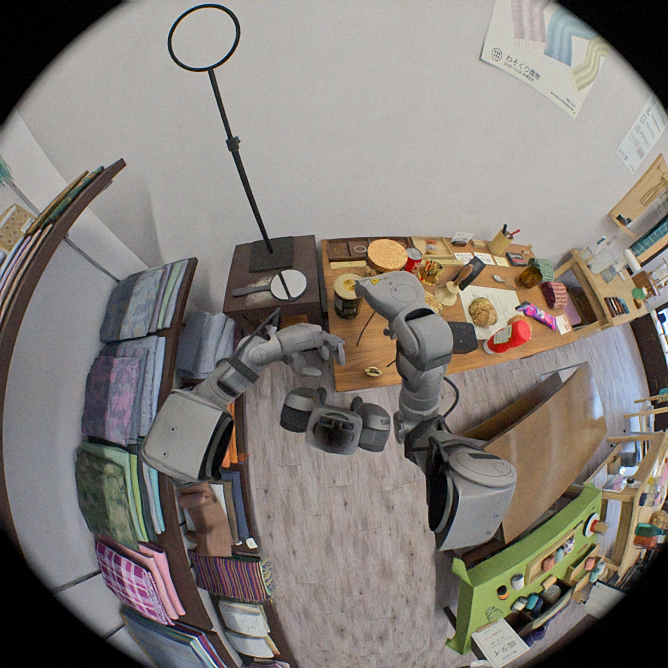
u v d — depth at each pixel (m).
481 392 1.184
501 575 0.370
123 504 0.206
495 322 0.551
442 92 0.255
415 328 0.209
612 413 0.990
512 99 0.218
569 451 0.605
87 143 0.158
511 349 0.531
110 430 0.278
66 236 0.248
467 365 0.512
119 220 0.411
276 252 0.586
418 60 0.192
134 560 0.155
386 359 0.519
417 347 0.208
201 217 0.523
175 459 0.104
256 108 0.280
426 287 0.614
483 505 0.095
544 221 0.608
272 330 0.320
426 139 0.379
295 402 0.511
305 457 1.033
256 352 0.290
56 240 0.122
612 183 0.293
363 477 0.990
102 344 0.418
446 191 0.536
